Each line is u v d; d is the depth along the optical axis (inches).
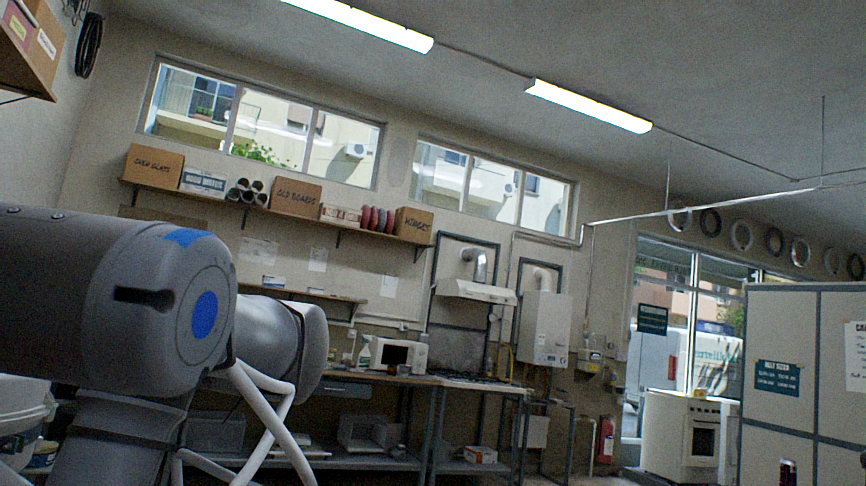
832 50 126.69
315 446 157.69
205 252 7.48
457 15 134.67
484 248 206.65
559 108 179.56
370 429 177.76
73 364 6.75
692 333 259.78
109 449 13.61
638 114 175.37
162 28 164.63
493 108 187.33
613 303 231.76
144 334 6.54
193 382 7.63
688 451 205.04
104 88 156.65
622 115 172.90
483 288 183.53
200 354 7.71
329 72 177.98
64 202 149.89
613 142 202.09
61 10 117.87
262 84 178.39
